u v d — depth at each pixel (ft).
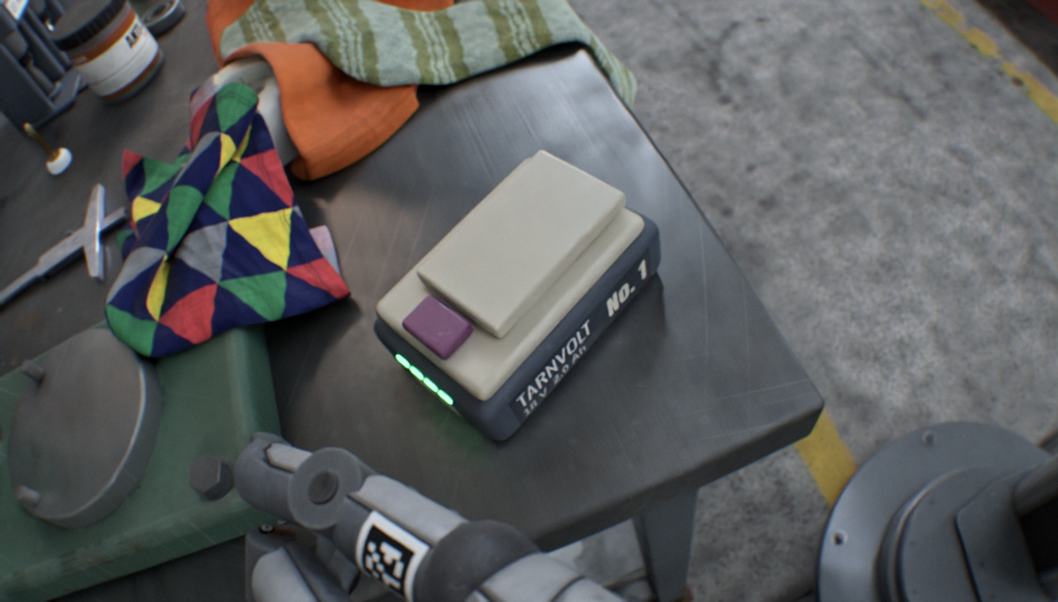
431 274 0.889
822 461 3.624
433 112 1.325
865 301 4.084
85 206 1.440
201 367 0.959
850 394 3.792
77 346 0.978
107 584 0.911
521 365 0.863
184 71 1.654
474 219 0.925
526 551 0.347
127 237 1.282
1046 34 5.057
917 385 3.722
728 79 5.341
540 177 0.942
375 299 1.105
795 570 3.340
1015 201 4.222
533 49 1.340
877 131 4.784
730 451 0.870
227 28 1.593
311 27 1.404
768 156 4.840
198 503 0.838
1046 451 3.299
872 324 3.992
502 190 0.943
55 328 1.241
